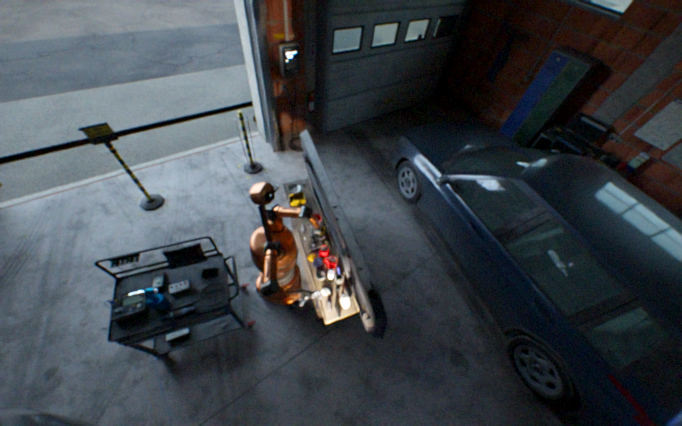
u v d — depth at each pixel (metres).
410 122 5.558
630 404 1.901
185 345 2.426
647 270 1.978
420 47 4.885
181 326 2.043
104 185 3.603
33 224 3.137
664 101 3.675
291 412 2.381
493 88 5.422
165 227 3.338
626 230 2.186
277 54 3.663
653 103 3.764
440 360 2.808
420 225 3.896
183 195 3.672
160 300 1.904
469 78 5.735
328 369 2.623
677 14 3.305
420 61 5.149
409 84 5.377
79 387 2.297
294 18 3.465
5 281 2.727
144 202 3.467
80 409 2.213
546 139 4.959
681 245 2.168
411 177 3.821
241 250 3.281
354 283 2.381
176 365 2.482
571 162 2.716
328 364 2.650
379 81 4.863
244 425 2.286
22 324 2.521
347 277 2.185
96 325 2.595
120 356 2.469
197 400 2.347
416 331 2.959
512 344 2.757
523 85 4.969
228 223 3.492
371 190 4.202
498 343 2.996
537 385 2.607
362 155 4.698
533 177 2.525
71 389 2.282
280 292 1.725
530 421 2.578
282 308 2.922
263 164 4.241
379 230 3.743
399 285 3.271
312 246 2.458
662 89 3.646
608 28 3.817
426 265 3.495
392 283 3.275
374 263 3.412
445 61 5.619
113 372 2.390
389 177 4.441
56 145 3.938
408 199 3.985
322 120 4.639
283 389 2.477
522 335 2.646
